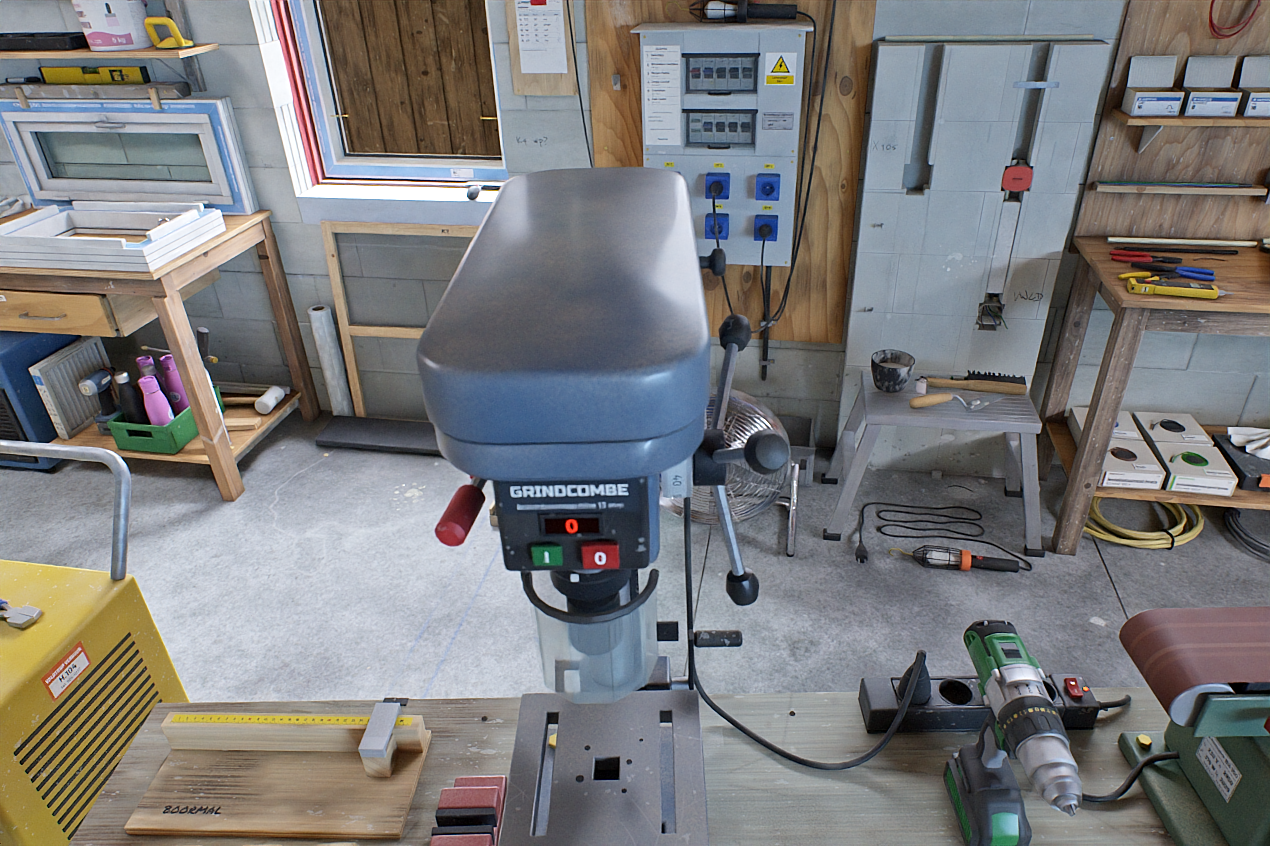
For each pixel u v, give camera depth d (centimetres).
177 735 103.7
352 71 542.4
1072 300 261.1
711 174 250.8
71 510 295.3
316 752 104.2
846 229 269.6
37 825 136.1
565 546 53.7
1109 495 248.2
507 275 58.3
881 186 252.9
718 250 64.4
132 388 296.3
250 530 282.6
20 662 134.9
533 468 49.2
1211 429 275.5
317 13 289.5
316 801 98.4
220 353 343.3
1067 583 249.7
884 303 271.4
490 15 257.6
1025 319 265.8
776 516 281.2
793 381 302.7
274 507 293.4
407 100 545.6
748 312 290.4
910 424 247.0
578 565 54.5
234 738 103.6
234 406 327.3
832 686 219.1
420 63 532.0
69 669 140.1
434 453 315.6
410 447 316.4
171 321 261.2
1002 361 274.2
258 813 97.3
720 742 105.2
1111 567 255.1
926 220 255.7
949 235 256.7
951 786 97.6
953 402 251.9
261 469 314.2
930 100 242.8
